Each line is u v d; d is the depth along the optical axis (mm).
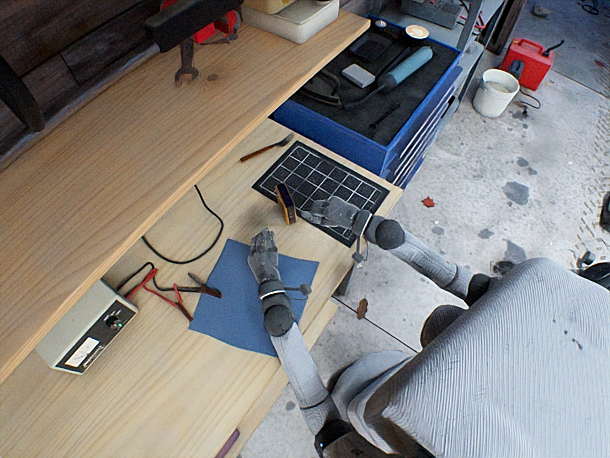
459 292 848
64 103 453
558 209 2130
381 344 1715
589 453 396
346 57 1316
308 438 1503
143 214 492
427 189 2186
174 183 519
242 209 1038
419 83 1247
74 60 612
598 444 401
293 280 929
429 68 1295
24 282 436
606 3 3698
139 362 817
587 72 2898
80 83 648
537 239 2018
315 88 1170
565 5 3555
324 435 696
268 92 621
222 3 577
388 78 1173
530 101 2644
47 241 468
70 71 623
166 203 505
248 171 1108
